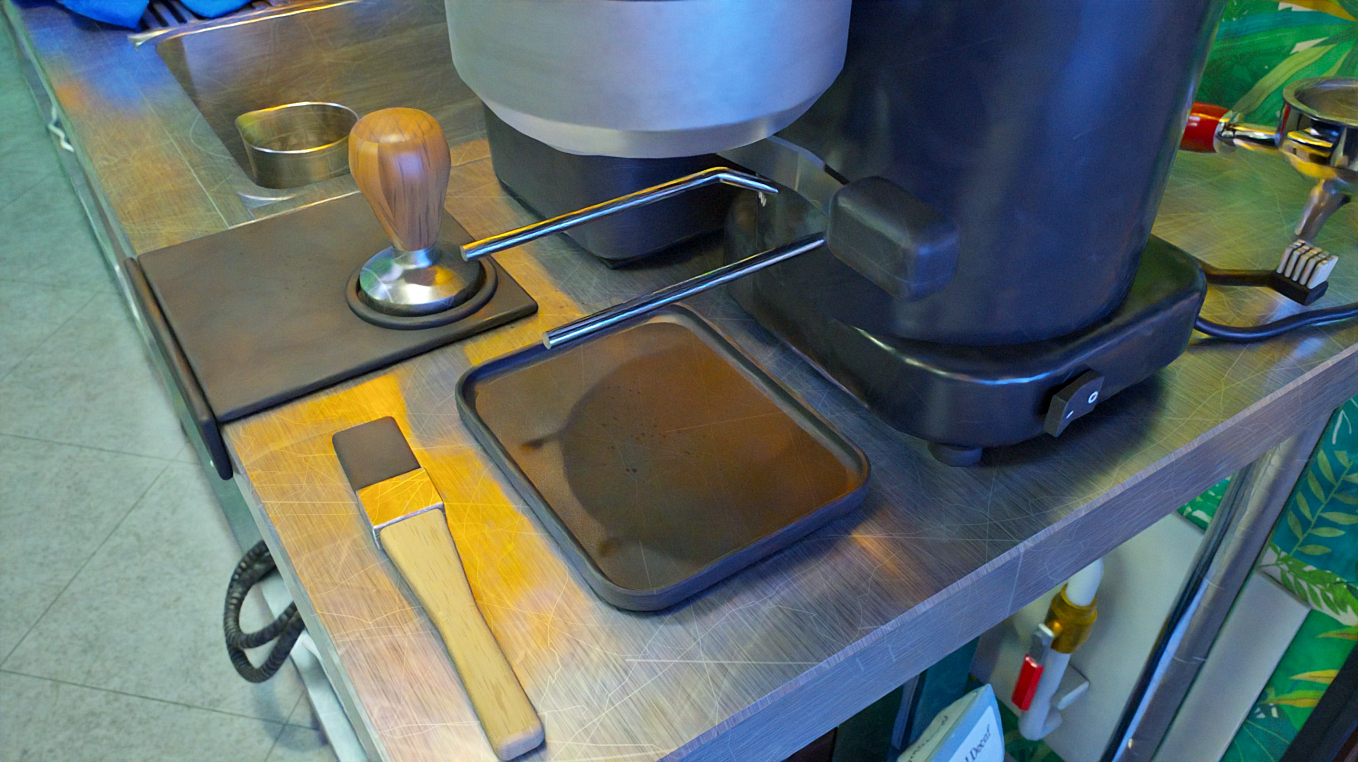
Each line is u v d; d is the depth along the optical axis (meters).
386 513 0.380
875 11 0.338
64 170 2.395
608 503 0.396
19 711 1.300
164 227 0.558
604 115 0.275
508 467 0.402
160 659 1.361
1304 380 0.467
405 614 0.360
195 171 0.604
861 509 0.400
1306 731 0.784
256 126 0.811
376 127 0.445
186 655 1.366
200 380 0.450
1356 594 0.715
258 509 0.403
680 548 0.379
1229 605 0.723
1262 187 0.601
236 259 0.523
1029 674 0.910
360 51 0.851
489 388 0.449
